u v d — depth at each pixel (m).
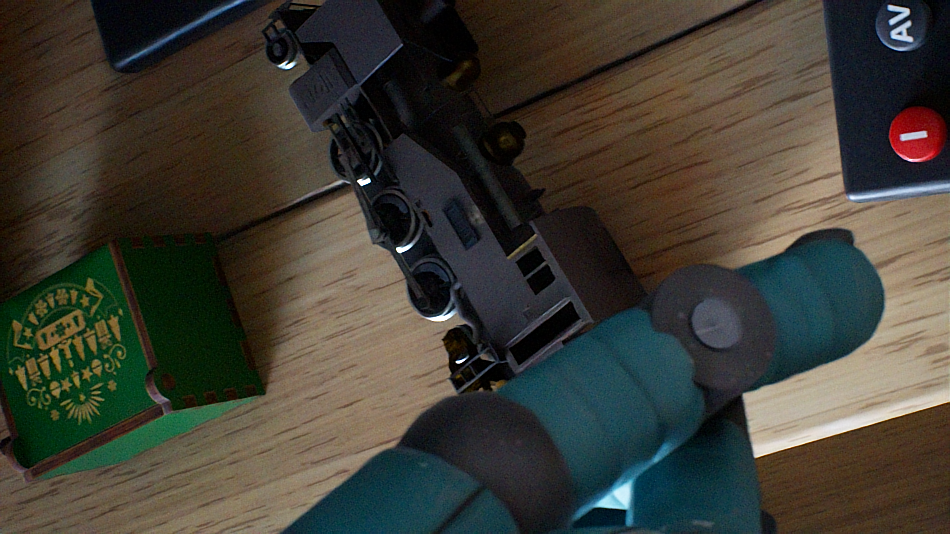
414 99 0.453
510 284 0.434
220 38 0.523
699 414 0.219
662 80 0.445
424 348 0.489
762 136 0.431
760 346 0.221
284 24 0.464
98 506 0.560
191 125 0.531
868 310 0.231
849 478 0.976
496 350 0.436
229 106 0.522
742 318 0.222
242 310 0.523
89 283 0.502
